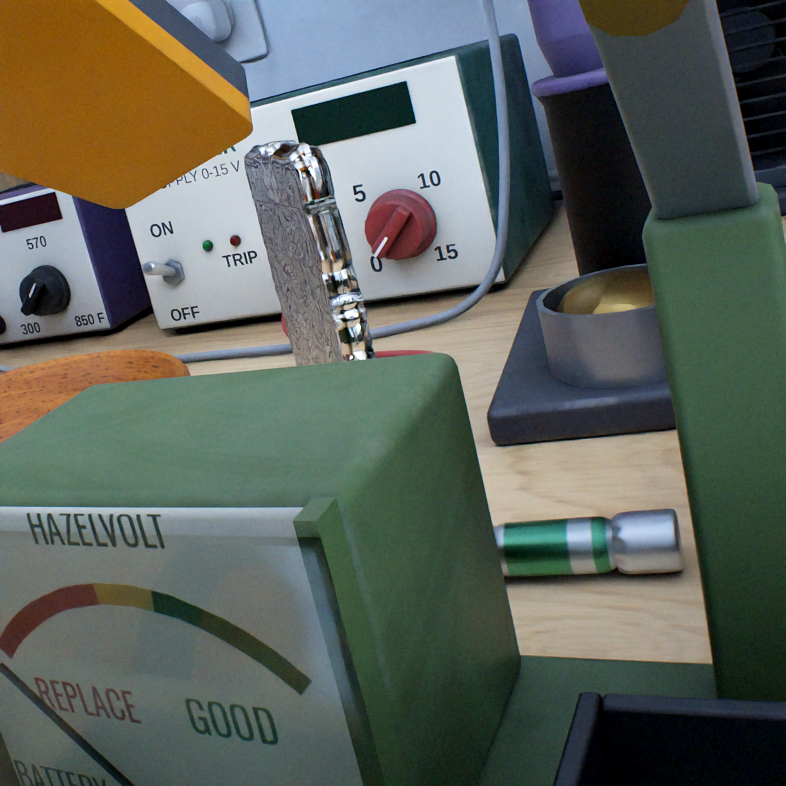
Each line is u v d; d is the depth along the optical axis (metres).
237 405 0.149
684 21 0.091
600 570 0.200
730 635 0.124
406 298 0.485
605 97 0.316
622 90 0.100
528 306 0.373
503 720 0.146
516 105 0.514
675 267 0.115
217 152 0.097
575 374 0.280
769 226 0.109
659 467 0.243
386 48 0.651
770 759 0.103
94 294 0.585
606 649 0.180
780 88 0.451
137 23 0.081
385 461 0.120
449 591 0.132
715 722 0.106
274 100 0.474
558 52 0.324
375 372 0.147
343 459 0.117
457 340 0.395
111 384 0.182
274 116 0.475
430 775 0.119
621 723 0.112
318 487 0.112
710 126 0.102
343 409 0.135
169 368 0.275
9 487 0.140
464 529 0.140
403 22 0.641
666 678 0.144
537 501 0.245
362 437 0.123
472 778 0.131
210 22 0.673
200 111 0.091
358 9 0.653
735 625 0.123
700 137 0.103
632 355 0.267
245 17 0.688
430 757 0.120
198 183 0.506
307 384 0.150
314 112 0.464
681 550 0.197
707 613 0.125
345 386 0.144
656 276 0.117
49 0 0.076
